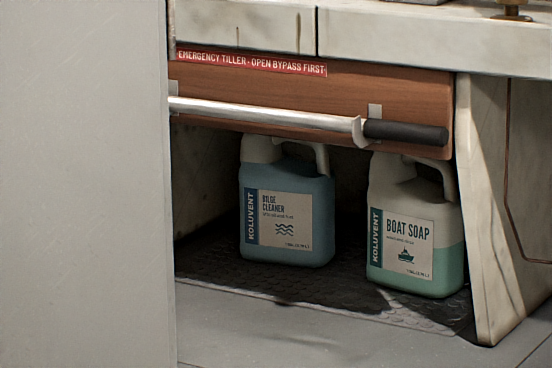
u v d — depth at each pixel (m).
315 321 2.689
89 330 1.047
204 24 2.475
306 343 2.589
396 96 2.344
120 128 1.048
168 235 1.128
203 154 3.144
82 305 1.036
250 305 2.771
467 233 2.432
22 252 0.969
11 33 0.930
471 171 2.358
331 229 2.972
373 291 2.825
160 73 1.089
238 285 2.865
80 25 0.991
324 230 2.936
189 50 2.527
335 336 2.618
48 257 0.994
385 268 2.826
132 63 1.050
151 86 1.074
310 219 2.918
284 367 2.487
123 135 1.052
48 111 0.974
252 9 2.419
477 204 2.397
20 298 0.974
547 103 2.633
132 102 1.056
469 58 2.241
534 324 2.661
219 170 3.210
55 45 0.971
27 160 0.961
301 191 2.907
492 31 2.210
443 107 2.306
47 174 0.982
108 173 1.042
